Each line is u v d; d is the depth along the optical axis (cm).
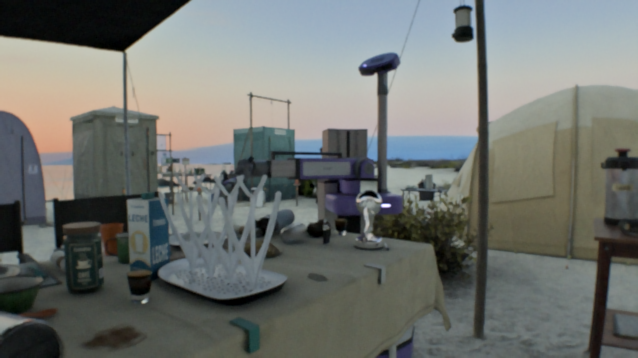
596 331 135.5
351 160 170.9
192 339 59.0
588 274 307.1
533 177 393.6
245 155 969.3
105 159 630.1
